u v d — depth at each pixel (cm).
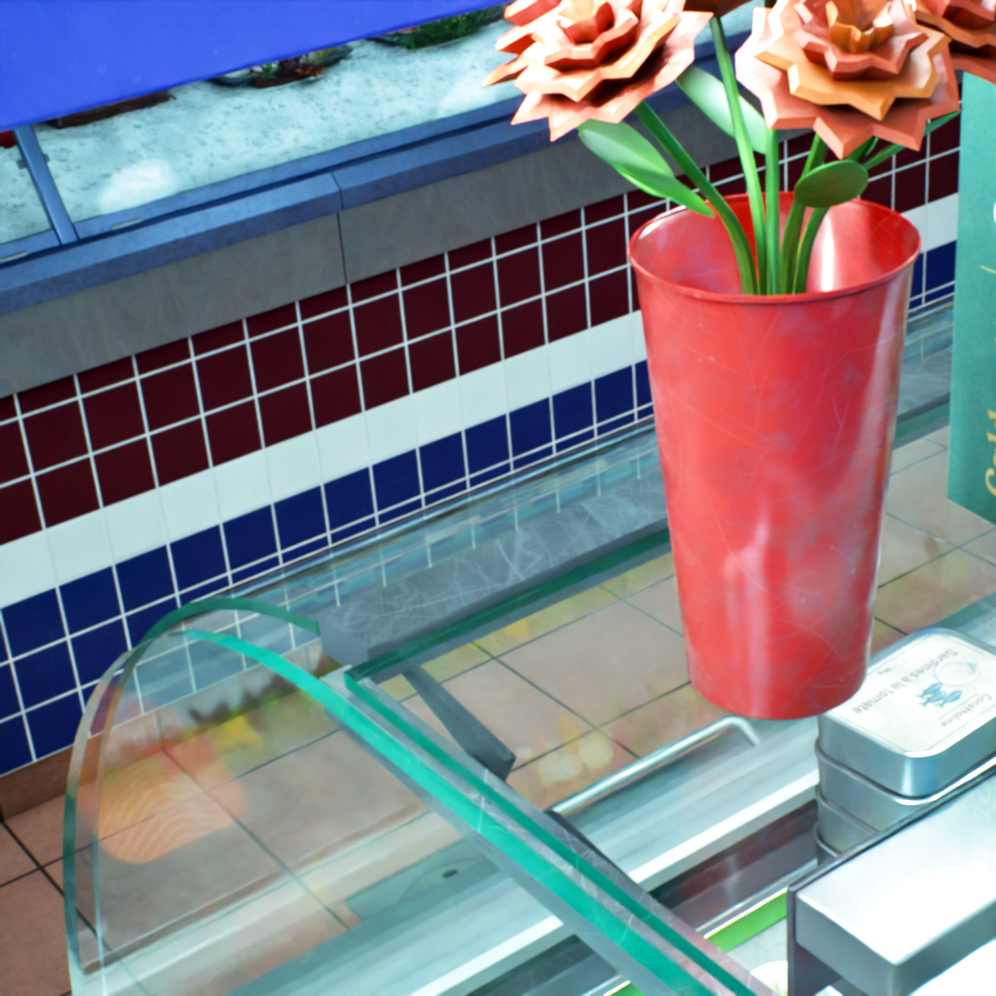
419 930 147.9
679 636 350.4
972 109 72.7
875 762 92.0
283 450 323.1
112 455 303.7
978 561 365.5
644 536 81.2
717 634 66.9
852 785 93.9
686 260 66.8
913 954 58.7
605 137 59.0
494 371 344.6
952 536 374.6
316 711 338.0
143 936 288.4
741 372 60.5
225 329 307.9
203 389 309.4
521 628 357.0
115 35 38.1
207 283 301.6
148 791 320.8
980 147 72.9
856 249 66.0
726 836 160.0
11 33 36.9
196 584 322.1
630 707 331.6
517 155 328.0
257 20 39.9
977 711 93.0
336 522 335.2
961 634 98.7
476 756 72.7
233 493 320.1
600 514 82.4
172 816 314.2
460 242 328.3
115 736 323.9
